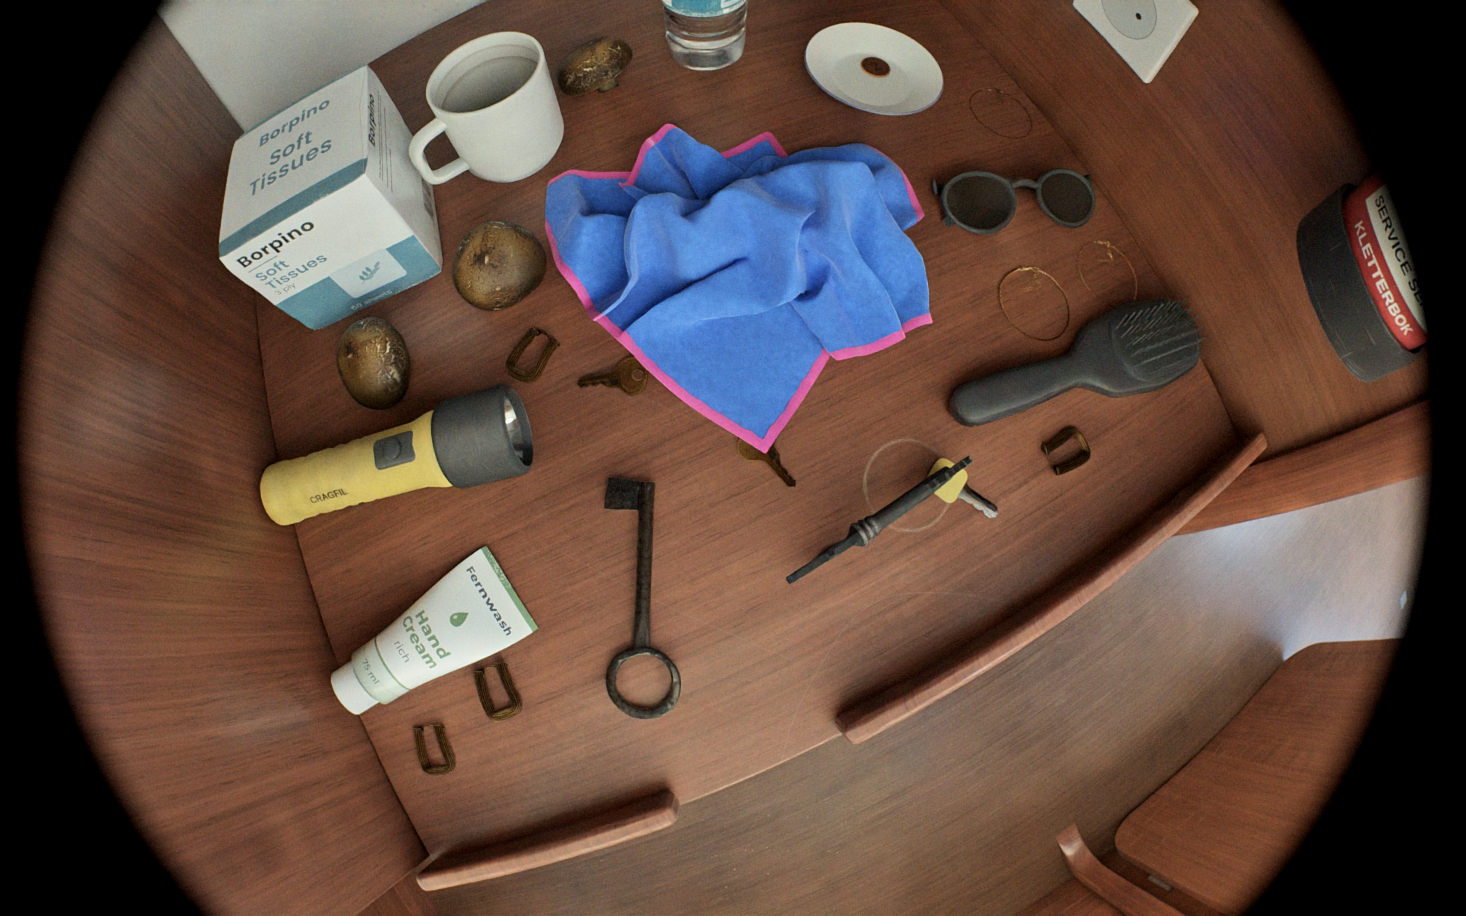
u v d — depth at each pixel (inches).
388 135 13.17
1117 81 13.69
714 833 42.67
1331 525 47.10
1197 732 43.00
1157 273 16.20
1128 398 15.24
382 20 17.40
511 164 15.66
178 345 11.34
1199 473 14.73
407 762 13.14
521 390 15.31
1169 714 43.67
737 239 15.23
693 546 14.46
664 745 13.40
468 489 14.76
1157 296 15.99
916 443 14.98
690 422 15.11
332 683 12.28
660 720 13.54
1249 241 11.90
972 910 40.17
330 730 11.90
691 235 14.55
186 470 10.50
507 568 14.33
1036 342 15.59
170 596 8.50
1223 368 14.84
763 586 14.25
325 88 12.13
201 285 13.00
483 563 14.21
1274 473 13.37
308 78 17.51
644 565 14.02
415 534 14.50
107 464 7.70
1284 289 11.29
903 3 18.68
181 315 11.72
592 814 12.97
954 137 17.12
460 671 13.74
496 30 18.44
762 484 14.78
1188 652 44.96
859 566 14.33
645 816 11.79
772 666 13.83
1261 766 32.54
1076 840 40.94
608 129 17.13
